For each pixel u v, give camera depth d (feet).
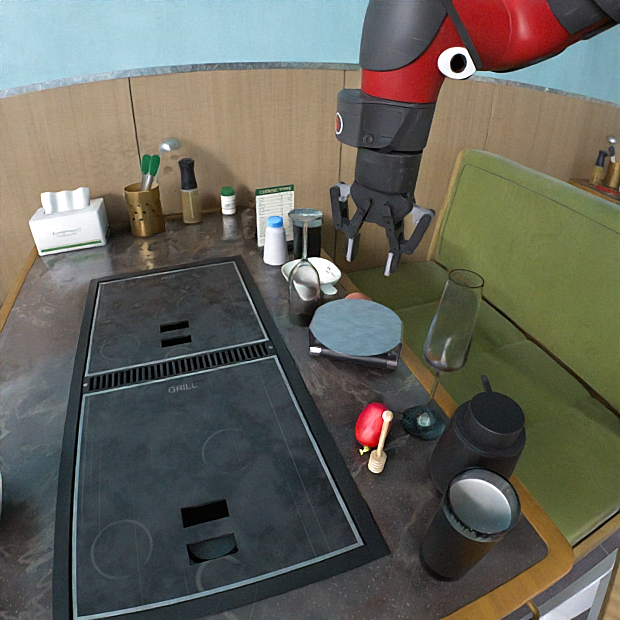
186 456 1.656
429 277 5.121
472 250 4.781
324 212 4.708
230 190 3.882
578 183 5.922
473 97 4.472
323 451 1.685
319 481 1.575
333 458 1.655
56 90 3.024
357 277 5.064
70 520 1.353
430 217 1.457
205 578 1.229
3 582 1.098
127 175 3.698
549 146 5.313
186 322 2.733
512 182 4.070
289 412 1.884
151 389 1.981
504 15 1.044
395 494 1.517
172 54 3.274
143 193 3.318
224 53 3.426
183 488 1.525
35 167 3.315
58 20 2.738
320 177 4.437
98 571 1.207
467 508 1.081
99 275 2.949
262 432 1.781
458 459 1.339
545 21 0.975
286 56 3.627
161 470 1.590
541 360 3.771
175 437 1.738
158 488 1.517
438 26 1.002
